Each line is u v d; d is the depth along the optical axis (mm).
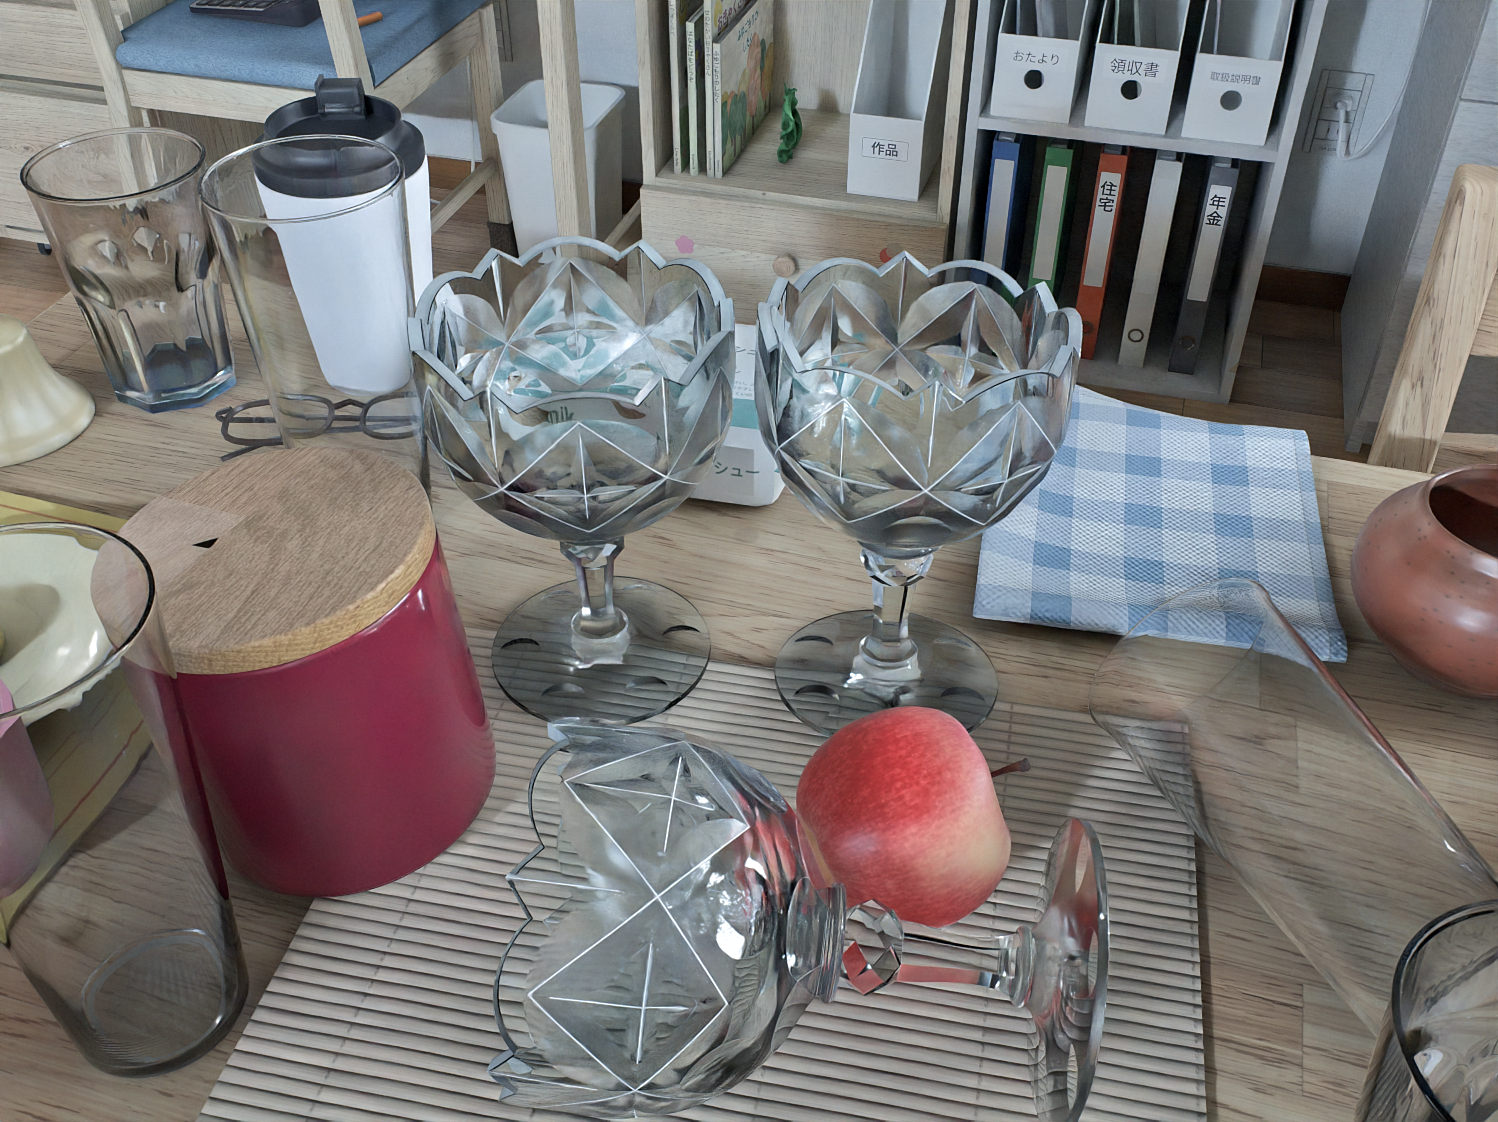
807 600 646
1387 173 2080
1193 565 655
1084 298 2091
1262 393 2107
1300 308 2298
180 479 717
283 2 1970
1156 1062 464
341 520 481
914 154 2019
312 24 1992
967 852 466
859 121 2012
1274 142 1866
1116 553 662
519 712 585
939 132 2140
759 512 696
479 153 2578
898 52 2197
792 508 698
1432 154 1761
